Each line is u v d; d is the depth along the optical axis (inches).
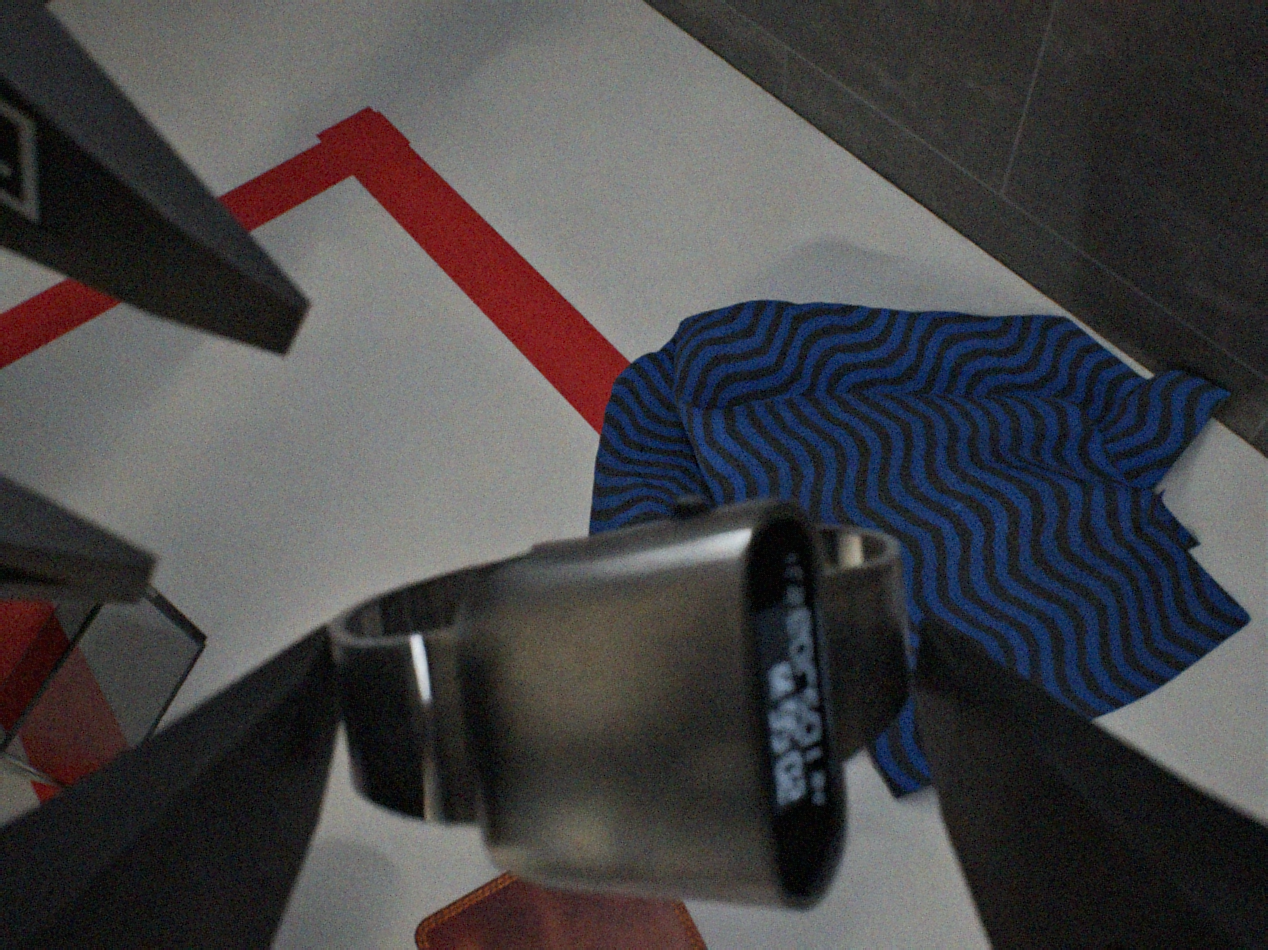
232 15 28.39
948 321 20.51
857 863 16.10
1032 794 3.78
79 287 23.59
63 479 20.93
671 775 3.82
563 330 21.92
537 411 20.92
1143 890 3.16
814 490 18.71
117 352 22.54
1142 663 17.28
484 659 3.88
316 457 20.74
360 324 22.43
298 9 28.31
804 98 24.24
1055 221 20.10
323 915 16.30
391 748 4.23
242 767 3.85
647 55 26.27
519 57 26.60
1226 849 3.16
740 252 22.68
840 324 20.46
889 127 22.42
